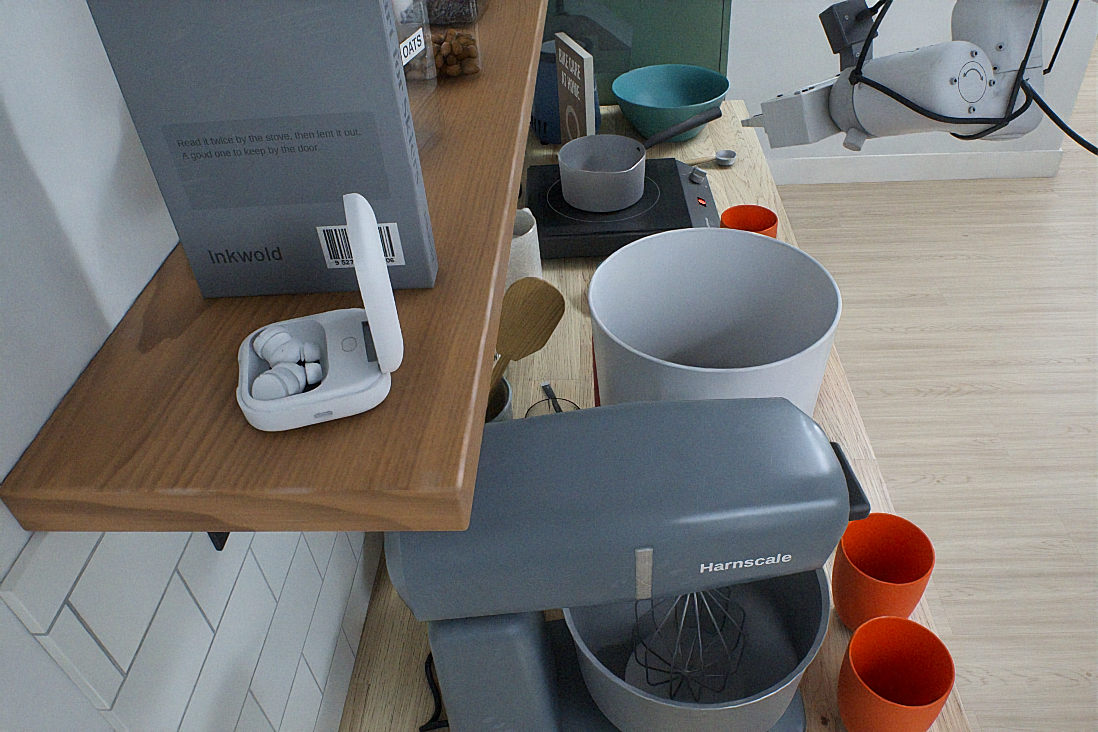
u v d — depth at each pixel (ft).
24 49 1.289
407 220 1.451
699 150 5.701
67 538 1.326
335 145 1.361
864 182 11.332
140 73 1.286
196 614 1.738
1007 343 8.450
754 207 4.271
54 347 1.355
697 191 4.973
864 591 2.508
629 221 4.621
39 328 1.319
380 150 1.366
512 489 1.778
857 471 3.316
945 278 9.426
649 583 1.781
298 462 1.207
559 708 2.467
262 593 2.073
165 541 1.626
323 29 1.238
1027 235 10.031
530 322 3.007
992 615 6.027
